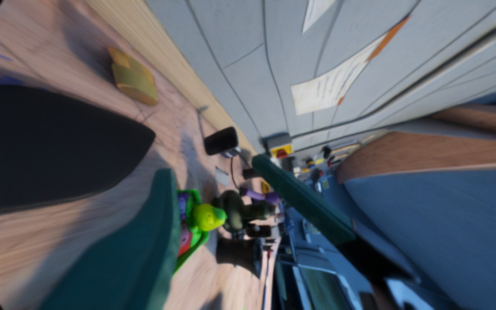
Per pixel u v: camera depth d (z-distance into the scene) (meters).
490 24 0.277
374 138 0.629
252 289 0.333
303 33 0.200
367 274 0.052
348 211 2.525
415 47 0.270
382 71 0.291
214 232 0.245
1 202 0.095
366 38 0.231
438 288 2.056
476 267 1.606
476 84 0.396
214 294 0.211
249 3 0.172
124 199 0.128
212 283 0.208
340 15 0.199
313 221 0.064
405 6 0.219
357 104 0.367
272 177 0.096
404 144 0.555
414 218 1.749
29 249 0.104
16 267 0.102
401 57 0.277
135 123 0.143
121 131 0.132
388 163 0.624
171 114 0.215
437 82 0.359
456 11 0.246
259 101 0.356
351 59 0.248
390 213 1.963
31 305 0.104
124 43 0.189
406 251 2.129
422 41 0.265
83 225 0.114
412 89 0.345
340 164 1.071
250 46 0.202
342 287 1.942
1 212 0.096
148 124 0.166
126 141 0.131
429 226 1.682
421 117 0.500
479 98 0.453
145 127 0.151
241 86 0.295
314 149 0.653
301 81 0.279
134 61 0.164
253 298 0.331
